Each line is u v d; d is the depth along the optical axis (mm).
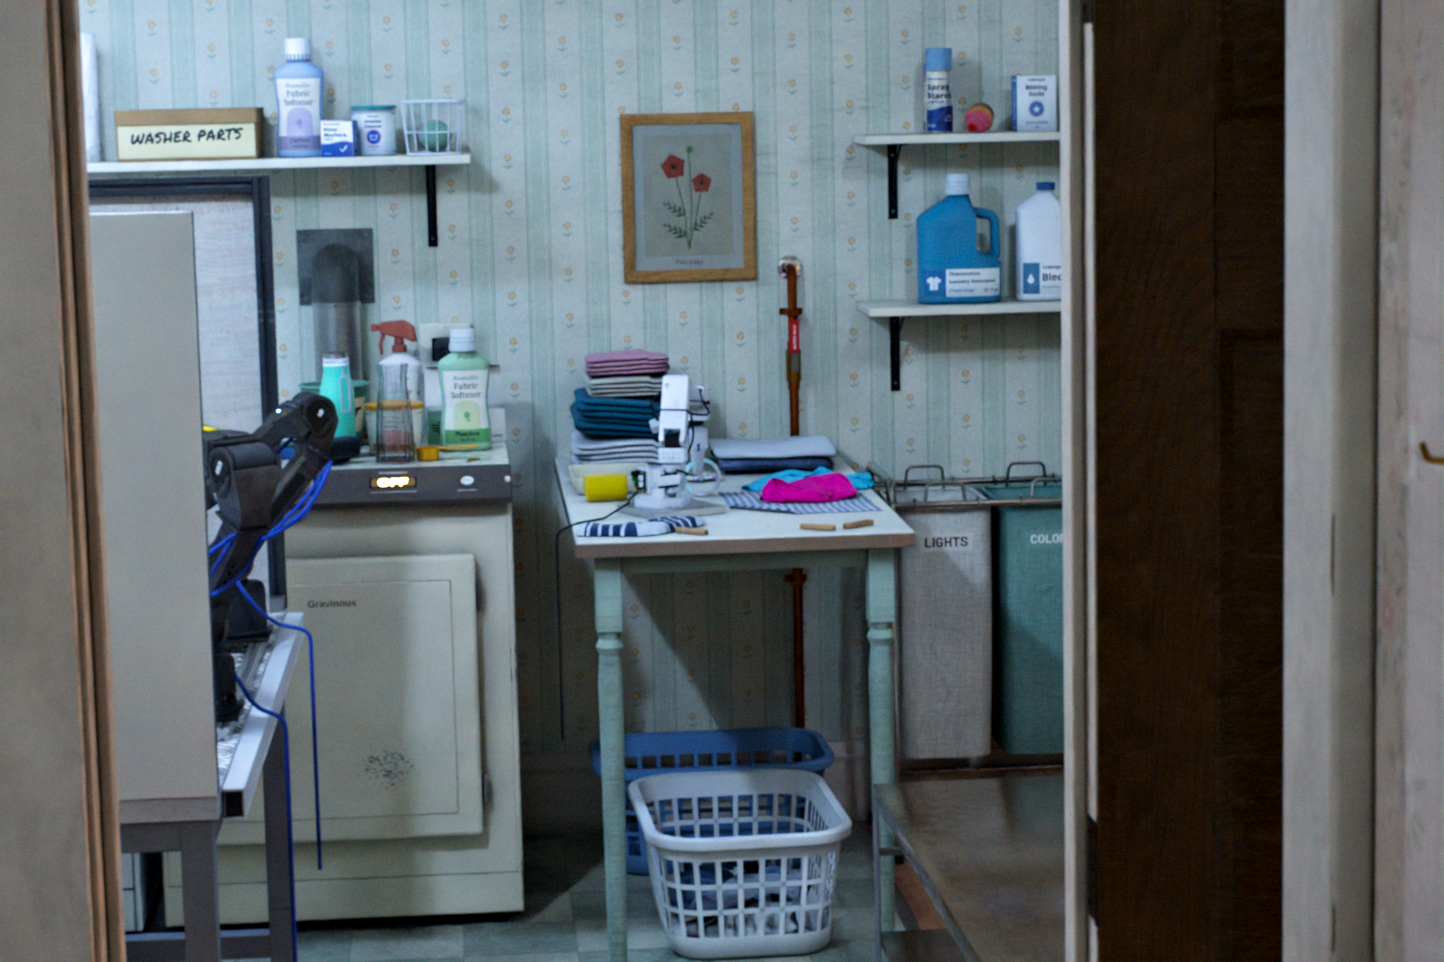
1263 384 2532
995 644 6897
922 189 7011
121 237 3949
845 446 7074
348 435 6413
